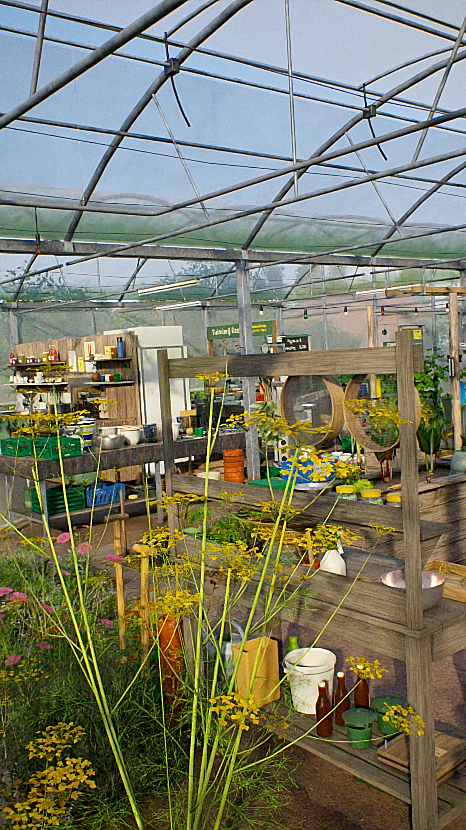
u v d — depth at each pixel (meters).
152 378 9.882
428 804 2.287
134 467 9.767
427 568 2.738
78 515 8.199
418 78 6.044
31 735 2.568
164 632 3.273
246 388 8.043
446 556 5.087
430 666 2.275
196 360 2.967
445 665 3.850
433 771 2.298
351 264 9.045
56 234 6.629
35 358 11.819
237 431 8.362
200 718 3.229
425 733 2.269
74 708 2.672
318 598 2.524
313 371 2.471
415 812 2.315
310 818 2.653
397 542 4.765
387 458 5.367
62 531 7.460
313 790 2.825
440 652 2.289
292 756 3.071
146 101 5.529
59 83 2.370
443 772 2.473
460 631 2.349
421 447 5.653
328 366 2.417
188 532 3.157
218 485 2.896
